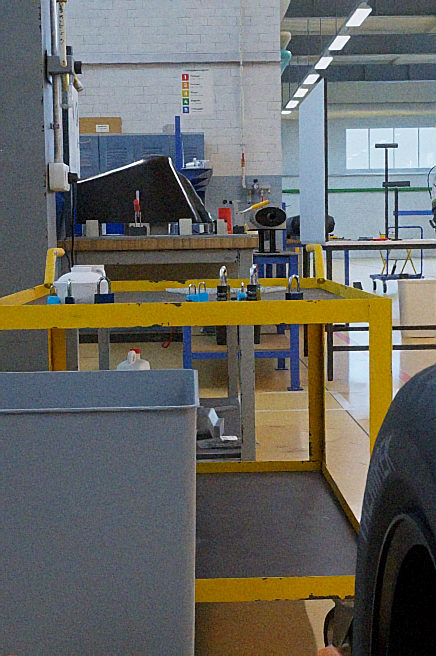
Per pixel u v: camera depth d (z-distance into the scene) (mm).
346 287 2859
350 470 4531
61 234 10631
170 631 1601
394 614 932
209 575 2425
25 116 3624
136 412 1568
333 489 3208
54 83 3727
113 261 4057
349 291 2806
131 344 10058
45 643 1598
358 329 8797
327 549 2610
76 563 1588
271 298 2901
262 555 2570
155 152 10080
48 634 1597
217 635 2685
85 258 4054
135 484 1578
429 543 725
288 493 3182
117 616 1597
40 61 3612
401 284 10180
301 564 2495
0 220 3647
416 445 728
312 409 3480
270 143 10613
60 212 10535
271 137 10609
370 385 2270
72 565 1588
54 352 3448
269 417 5884
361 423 5651
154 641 1602
